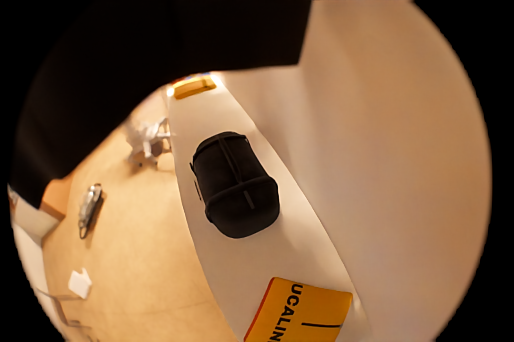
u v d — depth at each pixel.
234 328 0.283
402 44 0.055
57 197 0.924
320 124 0.302
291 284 0.337
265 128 0.584
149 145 1.374
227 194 0.320
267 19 0.062
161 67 0.075
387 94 0.129
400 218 0.170
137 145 1.312
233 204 0.315
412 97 0.091
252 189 0.336
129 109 0.075
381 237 0.220
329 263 0.374
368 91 0.158
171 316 0.793
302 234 0.422
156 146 1.665
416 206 0.134
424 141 0.099
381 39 0.079
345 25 0.111
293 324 0.270
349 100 0.202
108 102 0.056
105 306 0.657
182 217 1.239
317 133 0.324
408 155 0.134
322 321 0.265
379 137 0.177
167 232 1.164
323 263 0.375
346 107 0.216
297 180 0.505
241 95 0.673
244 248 0.403
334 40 0.152
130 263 0.980
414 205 0.138
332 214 0.376
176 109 0.738
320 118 0.293
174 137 0.620
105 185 1.376
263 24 0.065
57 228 0.920
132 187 1.373
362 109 0.186
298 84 0.303
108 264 0.924
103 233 1.079
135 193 1.339
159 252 1.070
